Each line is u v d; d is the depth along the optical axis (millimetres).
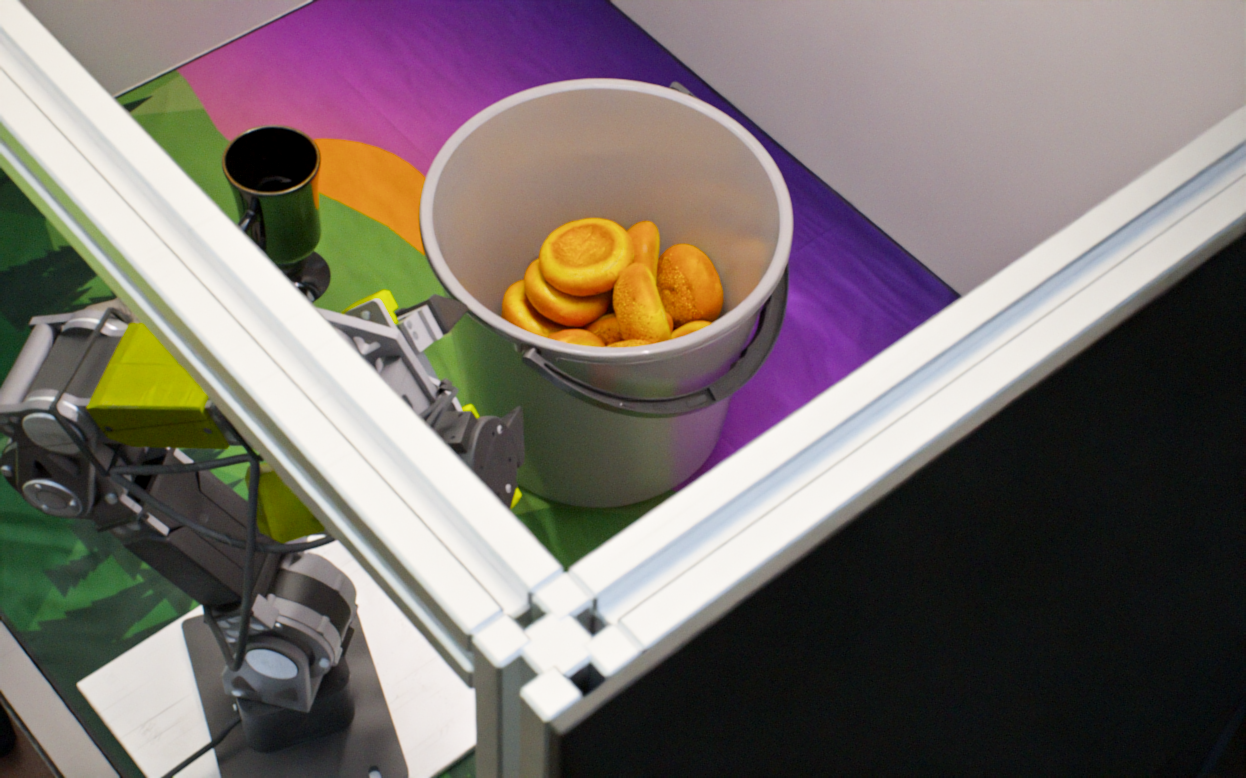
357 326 1144
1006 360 709
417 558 646
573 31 1936
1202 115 1416
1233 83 1379
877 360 706
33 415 1157
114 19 1789
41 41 783
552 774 635
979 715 976
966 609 834
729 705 703
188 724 1450
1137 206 759
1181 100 1425
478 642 629
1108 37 1449
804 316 1728
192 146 1816
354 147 1826
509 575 647
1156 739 1384
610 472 1537
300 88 1869
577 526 1582
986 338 727
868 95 1710
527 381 1447
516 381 1455
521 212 1613
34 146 749
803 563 659
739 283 1590
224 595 1295
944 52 1601
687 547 664
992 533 786
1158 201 761
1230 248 751
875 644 777
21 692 1473
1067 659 1028
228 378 696
